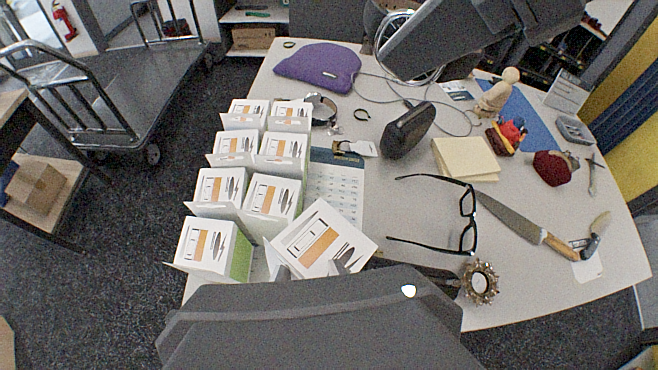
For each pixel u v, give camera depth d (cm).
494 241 38.7
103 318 75.6
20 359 48.7
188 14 174.0
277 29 171.6
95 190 109.9
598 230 40.4
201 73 173.8
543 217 42.4
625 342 75.1
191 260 22.4
